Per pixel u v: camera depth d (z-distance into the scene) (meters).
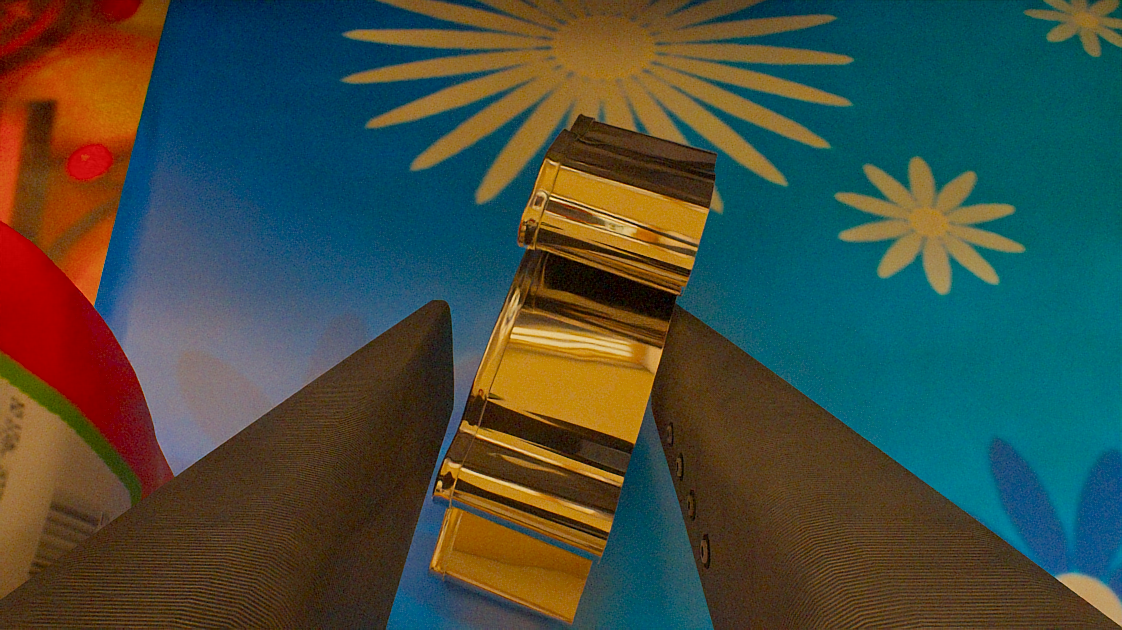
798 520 0.062
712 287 0.163
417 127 0.179
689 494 0.095
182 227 0.163
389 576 0.082
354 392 0.087
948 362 0.158
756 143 0.182
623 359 0.115
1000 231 0.174
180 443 0.141
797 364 0.156
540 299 0.119
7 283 0.068
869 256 0.169
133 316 0.153
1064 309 0.166
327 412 0.081
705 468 0.086
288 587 0.055
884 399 0.153
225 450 0.072
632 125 0.182
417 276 0.160
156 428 0.142
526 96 0.185
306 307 0.156
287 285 0.158
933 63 0.198
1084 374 0.158
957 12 0.208
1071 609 0.050
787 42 0.199
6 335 0.065
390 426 0.085
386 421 0.084
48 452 0.066
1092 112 0.193
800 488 0.067
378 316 0.155
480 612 0.131
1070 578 0.138
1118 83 0.199
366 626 0.072
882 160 0.182
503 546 0.125
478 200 0.170
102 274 0.157
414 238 0.165
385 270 0.161
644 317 0.118
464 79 0.187
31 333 0.068
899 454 0.148
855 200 0.176
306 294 0.157
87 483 0.071
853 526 0.060
